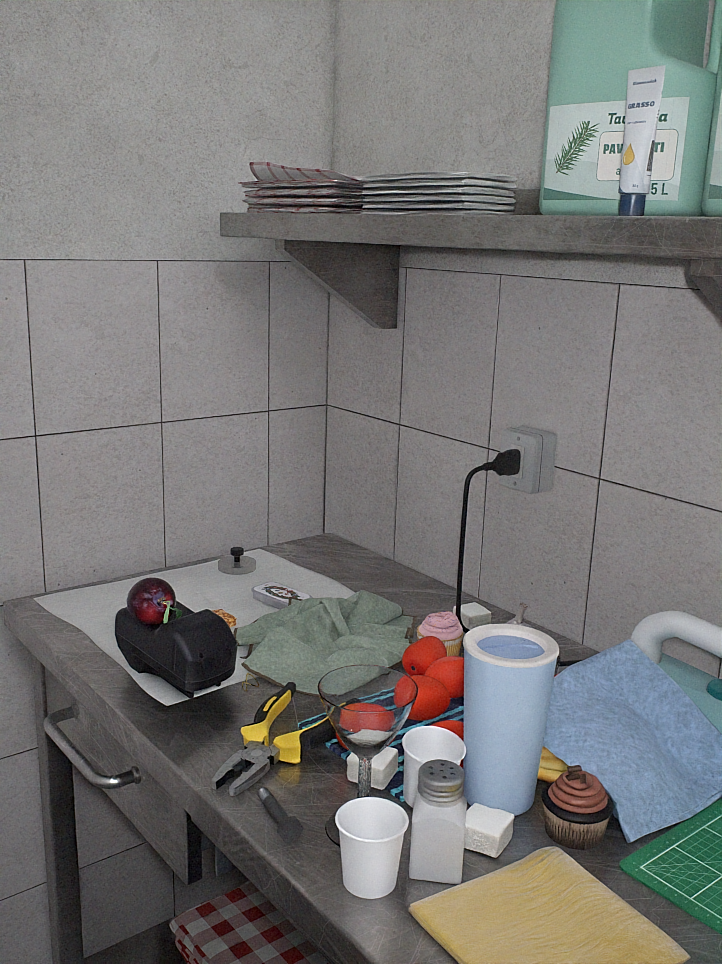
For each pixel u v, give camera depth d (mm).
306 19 1484
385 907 770
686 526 1134
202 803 917
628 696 1023
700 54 970
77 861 1480
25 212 1286
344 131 1536
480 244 993
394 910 767
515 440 1279
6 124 1245
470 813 857
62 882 1472
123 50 1317
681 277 1091
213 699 1100
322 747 1005
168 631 1081
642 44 894
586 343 1213
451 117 1343
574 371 1234
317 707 1089
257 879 847
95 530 1461
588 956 717
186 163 1414
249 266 1523
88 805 1569
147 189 1386
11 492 1364
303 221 1236
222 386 1543
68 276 1343
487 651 875
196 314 1483
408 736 911
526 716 857
